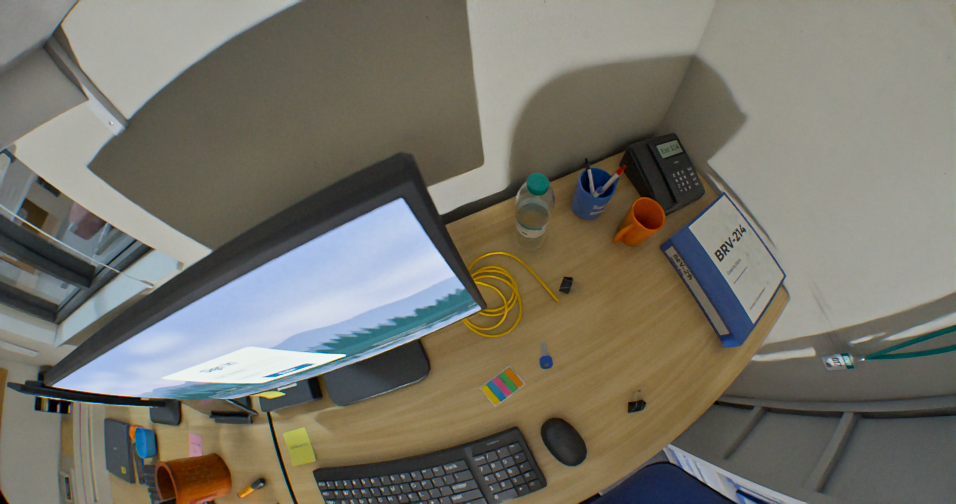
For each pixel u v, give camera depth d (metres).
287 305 0.101
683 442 0.551
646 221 0.521
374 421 0.327
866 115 0.162
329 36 0.207
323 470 0.239
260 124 0.230
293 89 0.227
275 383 0.223
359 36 0.225
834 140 0.239
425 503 0.229
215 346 0.090
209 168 0.217
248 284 0.075
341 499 0.209
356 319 0.159
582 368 0.387
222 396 0.181
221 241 0.307
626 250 0.513
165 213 0.199
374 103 0.302
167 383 0.084
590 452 0.293
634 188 0.603
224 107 0.185
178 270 0.257
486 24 0.283
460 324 0.443
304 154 0.300
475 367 0.397
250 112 0.212
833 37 0.172
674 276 0.470
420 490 0.245
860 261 0.208
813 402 0.266
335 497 0.209
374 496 0.227
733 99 0.446
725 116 0.487
